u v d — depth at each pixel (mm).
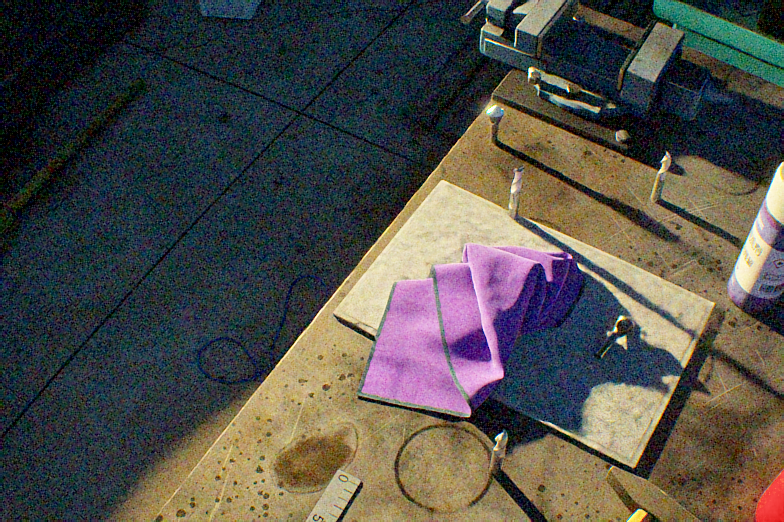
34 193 2263
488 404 933
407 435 915
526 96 1191
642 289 1007
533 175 1121
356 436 916
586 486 872
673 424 907
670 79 1111
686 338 965
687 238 1054
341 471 892
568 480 877
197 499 878
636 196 1096
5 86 2326
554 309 994
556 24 1164
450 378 948
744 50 1480
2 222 2177
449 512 863
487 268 991
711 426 903
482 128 1173
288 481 888
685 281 1016
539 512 858
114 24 2605
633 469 880
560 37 1196
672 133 1160
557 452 896
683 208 1082
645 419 909
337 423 926
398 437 914
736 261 1030
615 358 955
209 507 873
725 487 860
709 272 1022
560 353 962
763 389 925
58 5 2515
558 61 1173
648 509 825
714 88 1105
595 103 1157
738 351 956
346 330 994
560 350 964
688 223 1067
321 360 972
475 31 2519
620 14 2559
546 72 1196
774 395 920
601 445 894
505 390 938
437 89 2374
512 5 1190
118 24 2621
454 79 2396
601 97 1164
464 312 982
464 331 969
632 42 1187
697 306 990
